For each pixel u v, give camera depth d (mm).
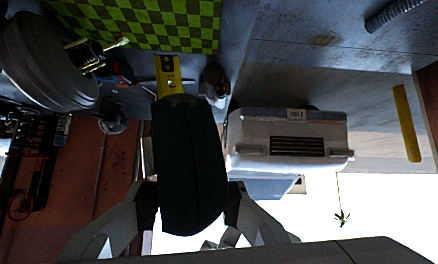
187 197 69
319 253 55
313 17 1470
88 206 1322
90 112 1049
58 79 345
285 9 1405
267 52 1907
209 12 373
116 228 69
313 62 2057
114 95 803
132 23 407
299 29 1595
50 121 1408
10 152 1157
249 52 1914
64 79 355
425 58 1941
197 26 411
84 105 420
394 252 59
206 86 554
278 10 1415
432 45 1748
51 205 1302
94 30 431
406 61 1999
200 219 73
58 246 1249
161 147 70
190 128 76
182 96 85
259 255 52
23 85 330
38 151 1322
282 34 1657
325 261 53
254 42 1766
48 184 1325
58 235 1264
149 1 352
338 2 1338
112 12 380
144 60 544
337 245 59
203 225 75
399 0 1277
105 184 1367
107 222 65
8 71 315
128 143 1452
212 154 76
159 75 141
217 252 52
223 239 182
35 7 374
